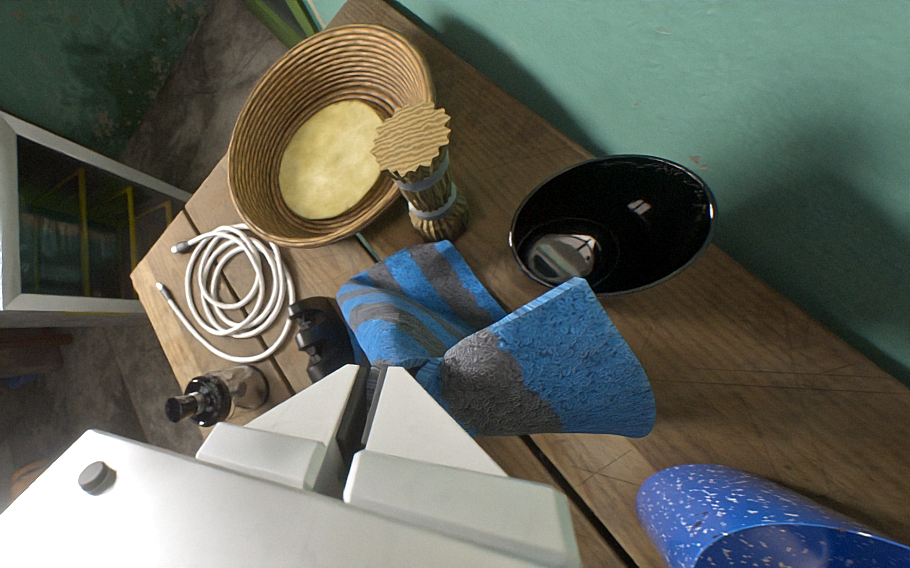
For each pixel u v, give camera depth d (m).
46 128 1.610
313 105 0.380
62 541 0.056
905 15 0.100
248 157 0.390
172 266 0.521
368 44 0.301
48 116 1.598
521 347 0.087
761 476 0.199
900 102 0.113
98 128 1.757
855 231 0.153
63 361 2.283
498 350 0.089
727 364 0.213
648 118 0.199
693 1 0.139
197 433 1.540
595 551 0.245
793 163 0.153
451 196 0.231
